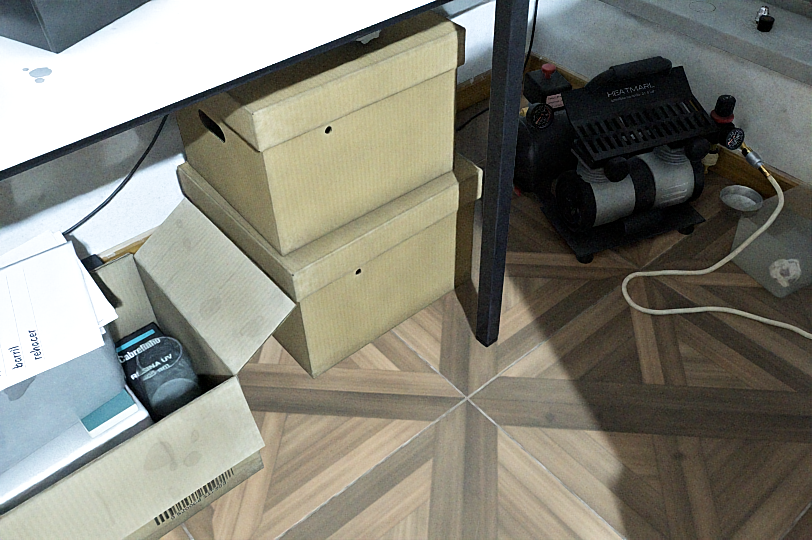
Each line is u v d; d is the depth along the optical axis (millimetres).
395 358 1332
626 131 1390
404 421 1234
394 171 1193
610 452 1184
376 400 1266
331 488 1148
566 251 1527
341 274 1183
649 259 1505
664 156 1467
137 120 660
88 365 1095
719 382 1279
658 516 1104
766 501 1118
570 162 1517
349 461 1181
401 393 1276
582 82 1897
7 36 689
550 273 1481
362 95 1051
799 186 1565
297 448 1201
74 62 657
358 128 1091
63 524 917
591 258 1495
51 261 997
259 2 739
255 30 695
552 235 1564
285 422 1237
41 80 633
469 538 1085
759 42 1494
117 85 626
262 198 1091
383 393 1276
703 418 1227
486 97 1963
